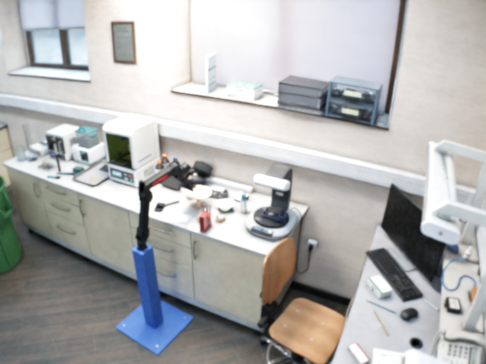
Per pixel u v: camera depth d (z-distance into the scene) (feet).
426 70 6.518
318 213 9.025
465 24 5.812
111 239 9.773
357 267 9.188
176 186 9.409
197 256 8.490
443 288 5.521
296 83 7.804
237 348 8.607
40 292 9.833
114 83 10.105
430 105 6.769
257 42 8.591
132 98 10.049
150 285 8.308
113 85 10.154
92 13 9.371
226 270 8.265
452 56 6.174
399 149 7.449
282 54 8.459
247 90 8.513
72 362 7.962
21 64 12.626
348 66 7.906
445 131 6.840
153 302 8.589
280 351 8.095
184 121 9.608
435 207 4.325
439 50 6.241
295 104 7.954
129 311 9.484
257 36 8.522
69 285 10.168
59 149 10.580
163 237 8.736
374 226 8.485
